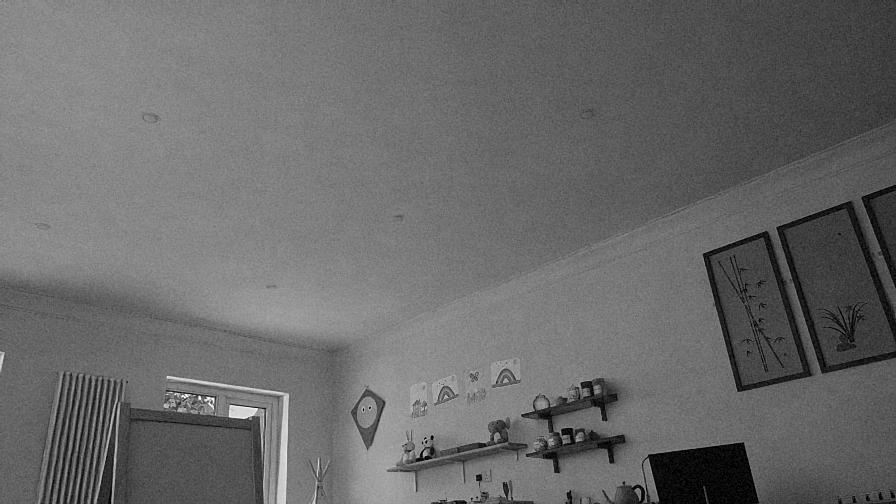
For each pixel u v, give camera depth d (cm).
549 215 451.3
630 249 486.0
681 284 453.7
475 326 573.4
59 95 309.7
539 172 400.8
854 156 396.5
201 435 248.5
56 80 300.7
